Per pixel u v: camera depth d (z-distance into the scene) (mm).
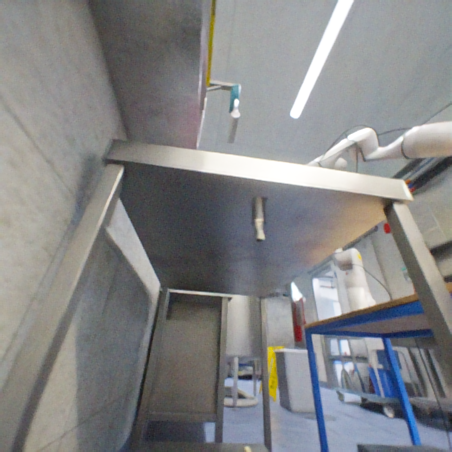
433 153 610
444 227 2521
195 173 414
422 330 854
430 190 2725
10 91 258
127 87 498
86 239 319
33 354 243
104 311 599
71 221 403
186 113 546
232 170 418
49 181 336
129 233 734
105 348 637
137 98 519
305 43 2351
